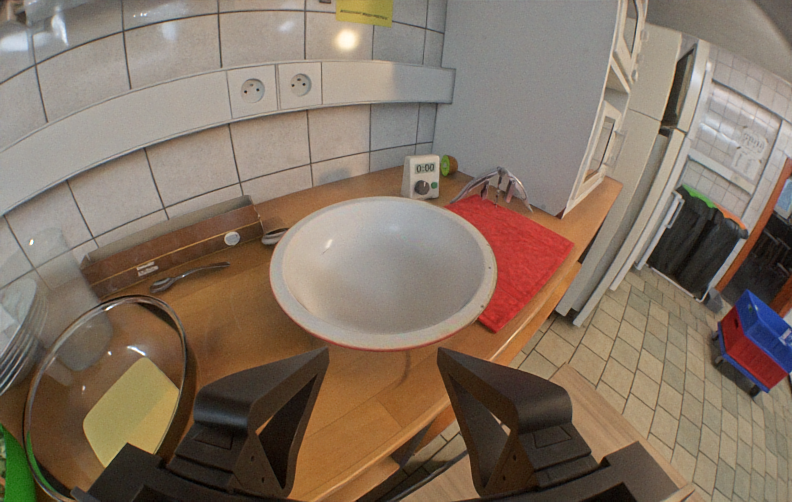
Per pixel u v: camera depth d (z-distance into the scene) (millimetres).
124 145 250
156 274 314
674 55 490
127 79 230
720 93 983
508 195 506
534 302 326
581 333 1301
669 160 685
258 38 334
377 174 646
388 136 635
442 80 576
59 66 135
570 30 337
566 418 59
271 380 78
